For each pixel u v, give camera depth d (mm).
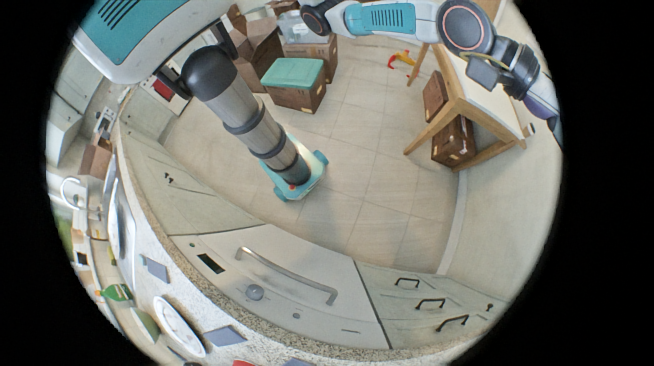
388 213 902
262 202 1101
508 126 225
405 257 742
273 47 1342
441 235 720
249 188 1164
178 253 200
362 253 832
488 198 437
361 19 169
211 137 1467
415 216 842
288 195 867
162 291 134
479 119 371
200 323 106
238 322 114
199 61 166
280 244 618
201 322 108
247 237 537
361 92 1325
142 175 422
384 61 1459
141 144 841
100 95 601
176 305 121
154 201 339
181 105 1749
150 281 144
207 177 1284
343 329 154
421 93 1206
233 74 227
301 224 990
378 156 1071
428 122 1066
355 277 461
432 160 957
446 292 257
